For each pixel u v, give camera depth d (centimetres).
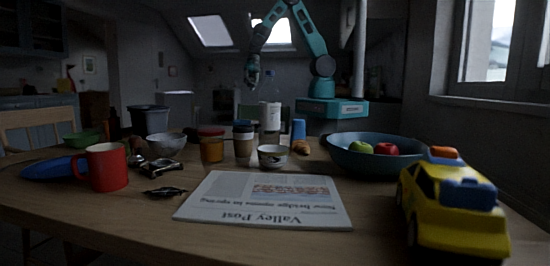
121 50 354.5
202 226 38.4
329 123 122.9
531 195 48.9
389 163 52.1
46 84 254.4
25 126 94.4
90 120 503.2
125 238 34.0
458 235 27.3
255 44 110.5
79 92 493.4
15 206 39.9
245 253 32.3
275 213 41.9
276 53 532.3
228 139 99.8
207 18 460.0
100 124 525.3
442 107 106.2
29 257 96.5
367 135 77.6
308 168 67.9
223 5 414.4
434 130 113.5
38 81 245.4
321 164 71.5
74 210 40.3
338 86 210.6
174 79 515.0
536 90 64.1
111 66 354.3
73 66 466.3
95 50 533.2
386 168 52.9
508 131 64.0
